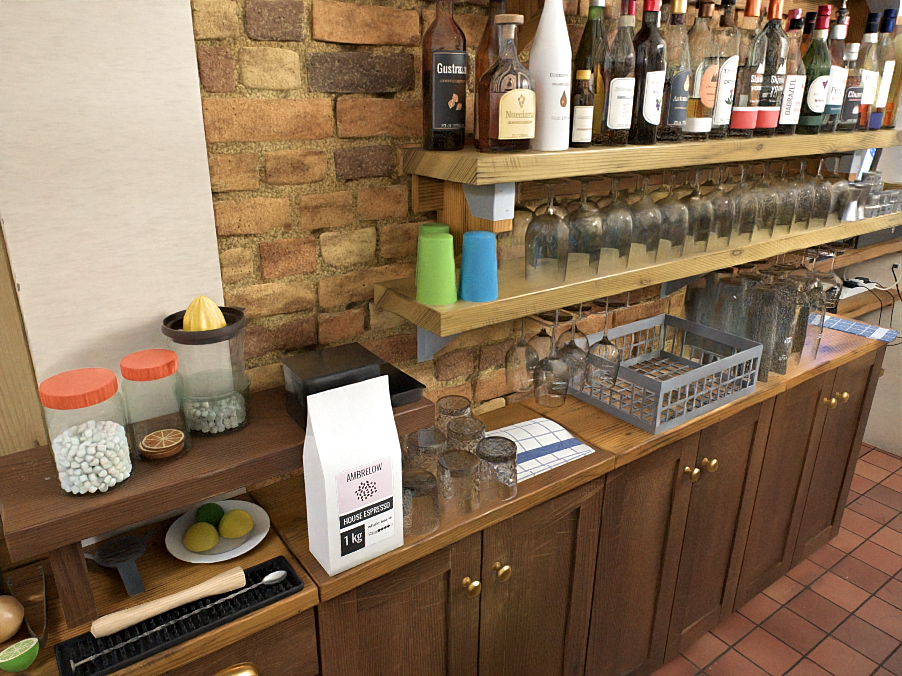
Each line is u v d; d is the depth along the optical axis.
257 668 1.018
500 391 1.598
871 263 3.068
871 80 1.784
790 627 2.128
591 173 1.232
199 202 1.059
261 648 1.014
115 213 0.993
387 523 1.068
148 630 0.930
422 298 1.162
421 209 1.276
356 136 1.185
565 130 1.183
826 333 2.096
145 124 0.982
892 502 2.779
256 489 1.265
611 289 1.362
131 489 0.911
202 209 1.065
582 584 1.498
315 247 1.202
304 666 1.077
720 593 1.980
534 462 1.349
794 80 1.568
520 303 1.219
